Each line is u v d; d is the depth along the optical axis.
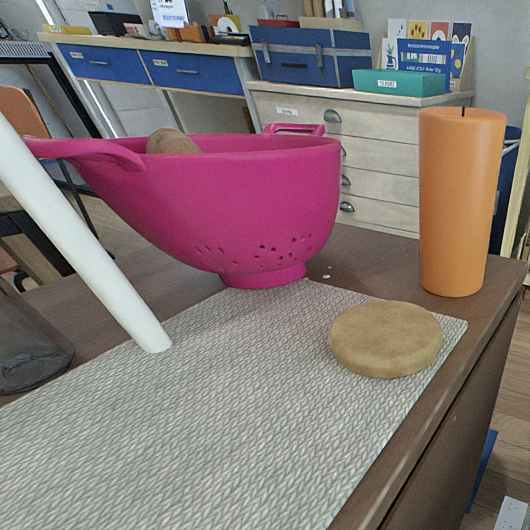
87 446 0.175
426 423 0.202
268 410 0.197
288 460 0.174
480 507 1.044
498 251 1.990
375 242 0.385
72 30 1.716
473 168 0.229
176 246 0.230
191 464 0.170
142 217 0.211
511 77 1.587
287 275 0.294
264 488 0.163
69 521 0.148
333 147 0.236
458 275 0.288
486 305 0.299
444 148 0.222
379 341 0.217
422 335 0.224
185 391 0.205
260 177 0.204
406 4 1.550
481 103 1.696
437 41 1.402
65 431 0.181
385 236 0.398
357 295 0.292
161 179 0.189
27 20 2.325
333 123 1.462
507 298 0.314
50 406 0.192
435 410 0.210
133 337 0.217
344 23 1.542
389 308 0.245
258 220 0.221
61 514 0.150
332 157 0.238
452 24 1.538
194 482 0.163
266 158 0.199
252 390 0.208
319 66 1.381
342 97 1.369
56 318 0.259
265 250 0.243
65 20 2.312
